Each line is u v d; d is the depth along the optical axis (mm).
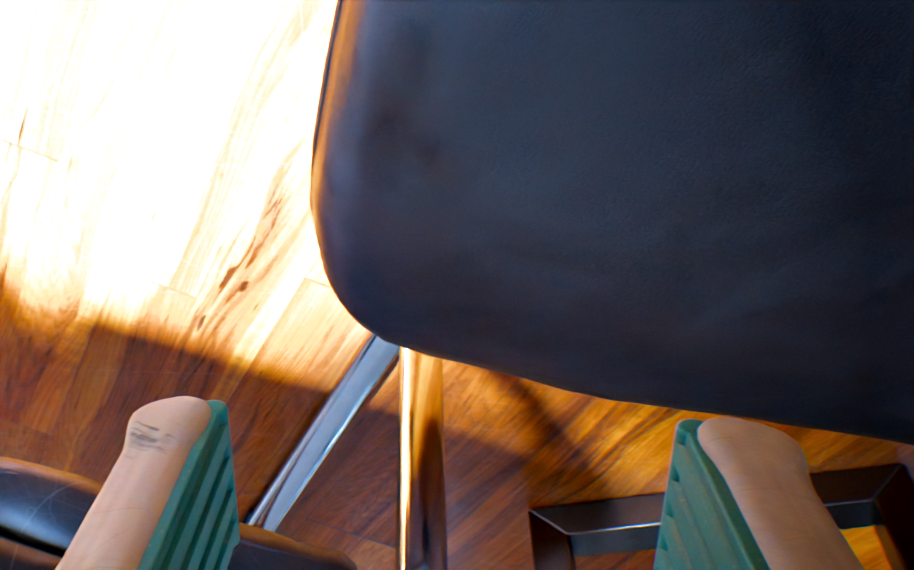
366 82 322
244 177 909
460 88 308
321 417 1117
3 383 1192
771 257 337
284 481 1220
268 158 889
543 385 1058
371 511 1281
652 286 352
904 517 1016
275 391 1129
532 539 1187
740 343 370
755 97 296
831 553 91
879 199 316
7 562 611
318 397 1126
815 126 301
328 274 411
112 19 808
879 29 277
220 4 785
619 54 292
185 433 119
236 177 910
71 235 994
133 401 1181
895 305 345
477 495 1222
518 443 1136
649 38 287
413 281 374
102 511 107
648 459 1124
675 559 113
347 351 1062
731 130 305
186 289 1028
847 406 396
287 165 891
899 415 397
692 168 316
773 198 320
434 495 775
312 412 1148
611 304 362
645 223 333
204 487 115
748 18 279
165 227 968
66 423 1234
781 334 363
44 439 1267
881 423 407
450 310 384
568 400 1070
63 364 1148
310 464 1186
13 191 962
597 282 354
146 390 1162
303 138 867
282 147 878
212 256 988
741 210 325
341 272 390
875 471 1065
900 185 311
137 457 116
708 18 280
